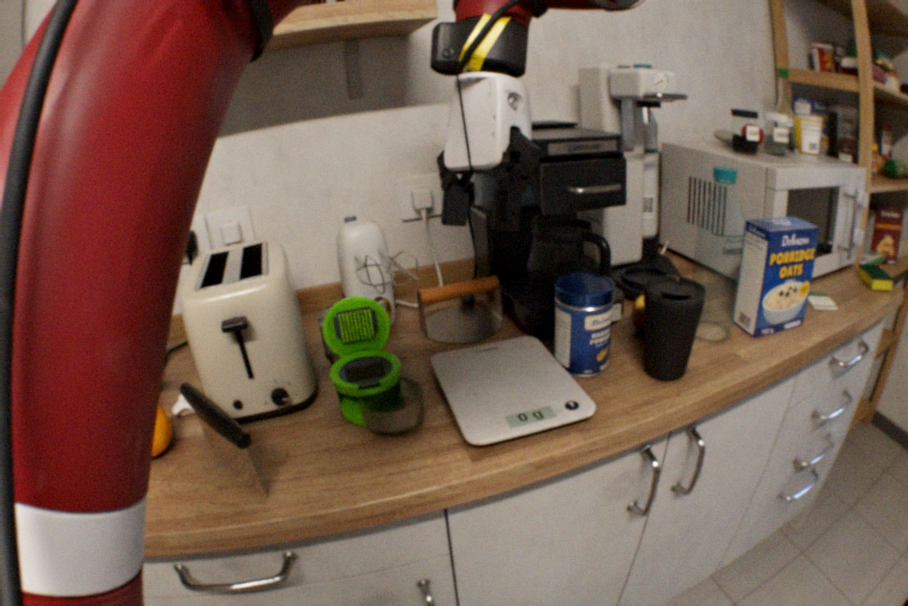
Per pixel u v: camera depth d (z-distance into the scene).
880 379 1.432
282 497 0.508
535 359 0.708
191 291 0.595
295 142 0.865
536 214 0.904
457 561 0.640
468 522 0.610
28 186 0.087
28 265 0.095
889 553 0.914
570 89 0.973
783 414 0.789
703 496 0.792
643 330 0.764
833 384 0.843
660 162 1.103
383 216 0.968
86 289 0.109
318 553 0.562
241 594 0.560
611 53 0.964
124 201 0.120
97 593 0.105
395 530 0.580
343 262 0.805
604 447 0.571
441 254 1.033
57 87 0.101
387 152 0.922
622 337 0.775
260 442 0.601
